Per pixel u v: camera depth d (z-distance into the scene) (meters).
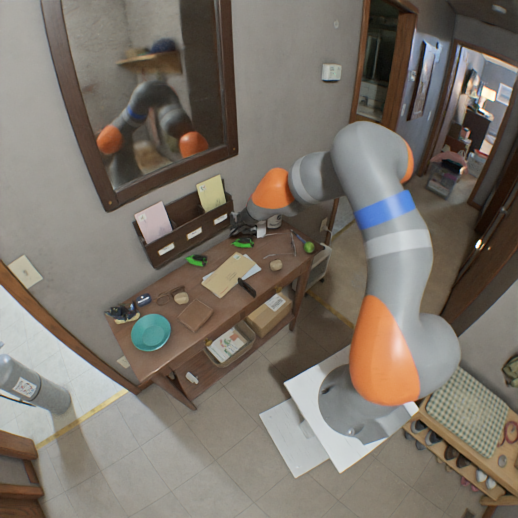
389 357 0.364
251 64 0.767
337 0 0.766
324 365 0.776
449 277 2.007
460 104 3.737
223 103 0.787
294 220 1.582
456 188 3.142
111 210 0.753
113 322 0.904
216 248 1.166
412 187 3.078
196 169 0.897
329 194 0.617
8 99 0.366
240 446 1.239
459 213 2.699
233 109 0.816
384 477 1.032
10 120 0.398
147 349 0.803
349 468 1.105
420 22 1.247
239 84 0.792
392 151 0.418
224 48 0.645
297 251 1.141
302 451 1.195
